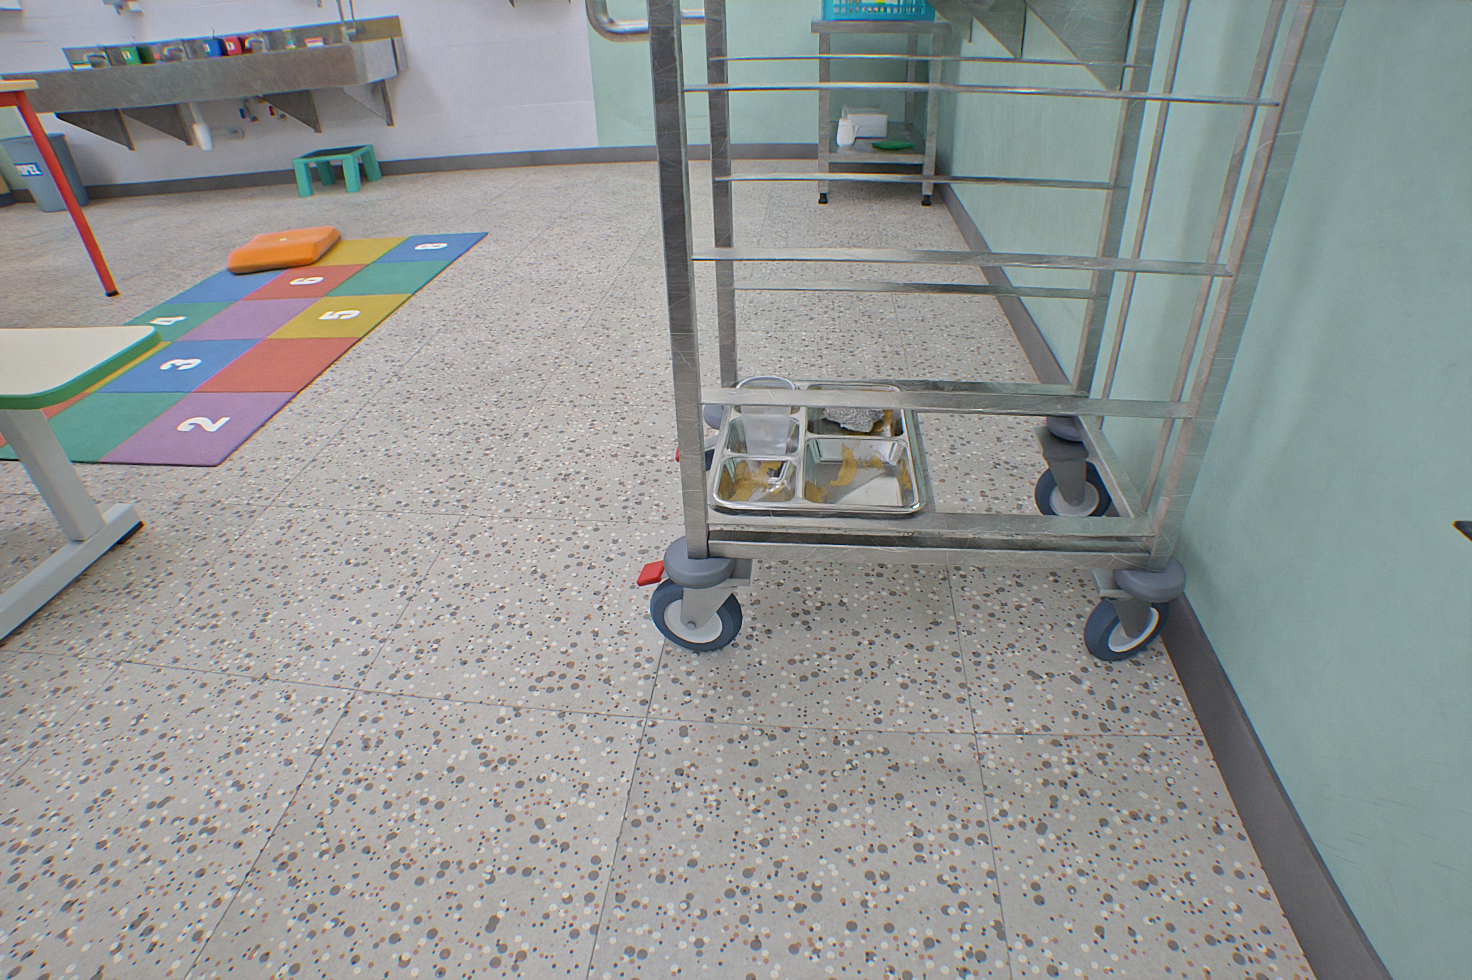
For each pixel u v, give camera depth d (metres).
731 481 1.001
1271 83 0.779
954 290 1.072
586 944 0.718
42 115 3.948
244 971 0.691
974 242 2.404
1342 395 0.673
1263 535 0.804
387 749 0.920
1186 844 0.772
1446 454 0.550
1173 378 1.042
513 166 3.895
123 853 0.794
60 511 1.179
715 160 1.016
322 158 3.595
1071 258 0.713
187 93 3.389
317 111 3.819
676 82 0.638
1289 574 0.751
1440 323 0.558
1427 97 0.572
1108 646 0.966
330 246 2.760
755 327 1.972
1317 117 0.704
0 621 1.068
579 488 1.393
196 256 2.901
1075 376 1.140
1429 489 0.566
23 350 1.069
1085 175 1.396
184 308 2.335
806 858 0.792
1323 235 0.699
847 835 0.813
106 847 0.800
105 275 2.496
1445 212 0.554
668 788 0.872
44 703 0.980
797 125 3.665
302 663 1.043
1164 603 0.950
